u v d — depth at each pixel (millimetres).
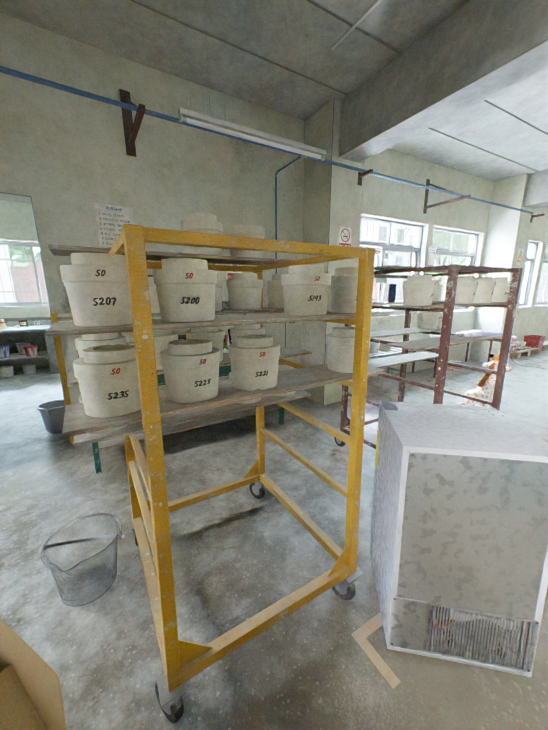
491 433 1130
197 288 883
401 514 1090
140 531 1560
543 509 1007
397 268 2026
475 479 1022
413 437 1098
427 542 1096
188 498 1802
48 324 5800
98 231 2735
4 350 5161
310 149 2566
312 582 1280
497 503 1027
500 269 2018
